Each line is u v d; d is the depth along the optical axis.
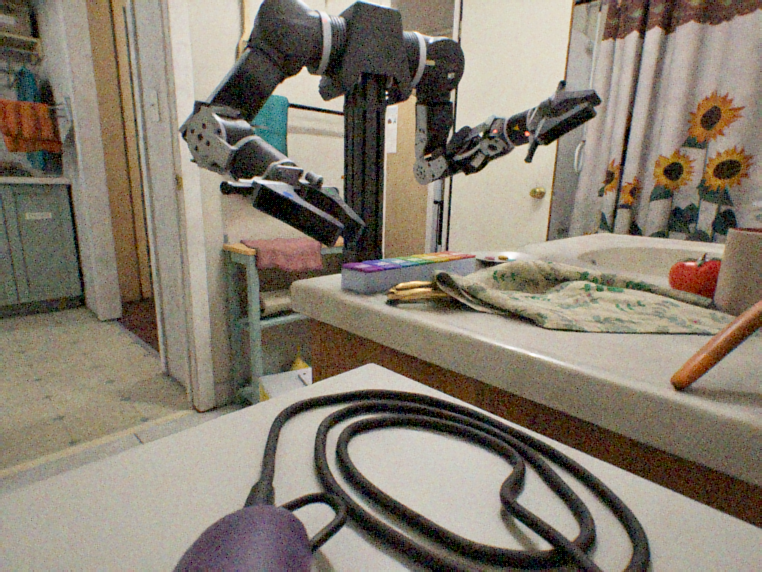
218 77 1.613
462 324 0.369
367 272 0.452
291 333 2.051
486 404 0.348
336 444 0.225
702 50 1.921
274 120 1.686
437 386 0.381
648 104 2.030
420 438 0.238
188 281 1.672
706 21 1.895
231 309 1.777
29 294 2.902
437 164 0.966
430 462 0.218
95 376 2.099
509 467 0.216
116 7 2.953
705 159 1.947
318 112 1.935
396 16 0.796
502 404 0.337
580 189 2.319
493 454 0.226
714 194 1.904
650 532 0.177
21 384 1.999
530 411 0.321
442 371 0.374
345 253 0.925
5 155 3.137
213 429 0.241
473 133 0.861
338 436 0.238
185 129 0.621
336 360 0.477
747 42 1.782
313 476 0.205
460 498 0.193
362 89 0.821
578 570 0.159
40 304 3.025
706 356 0.257
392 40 0.802
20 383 2.009
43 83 3.080
